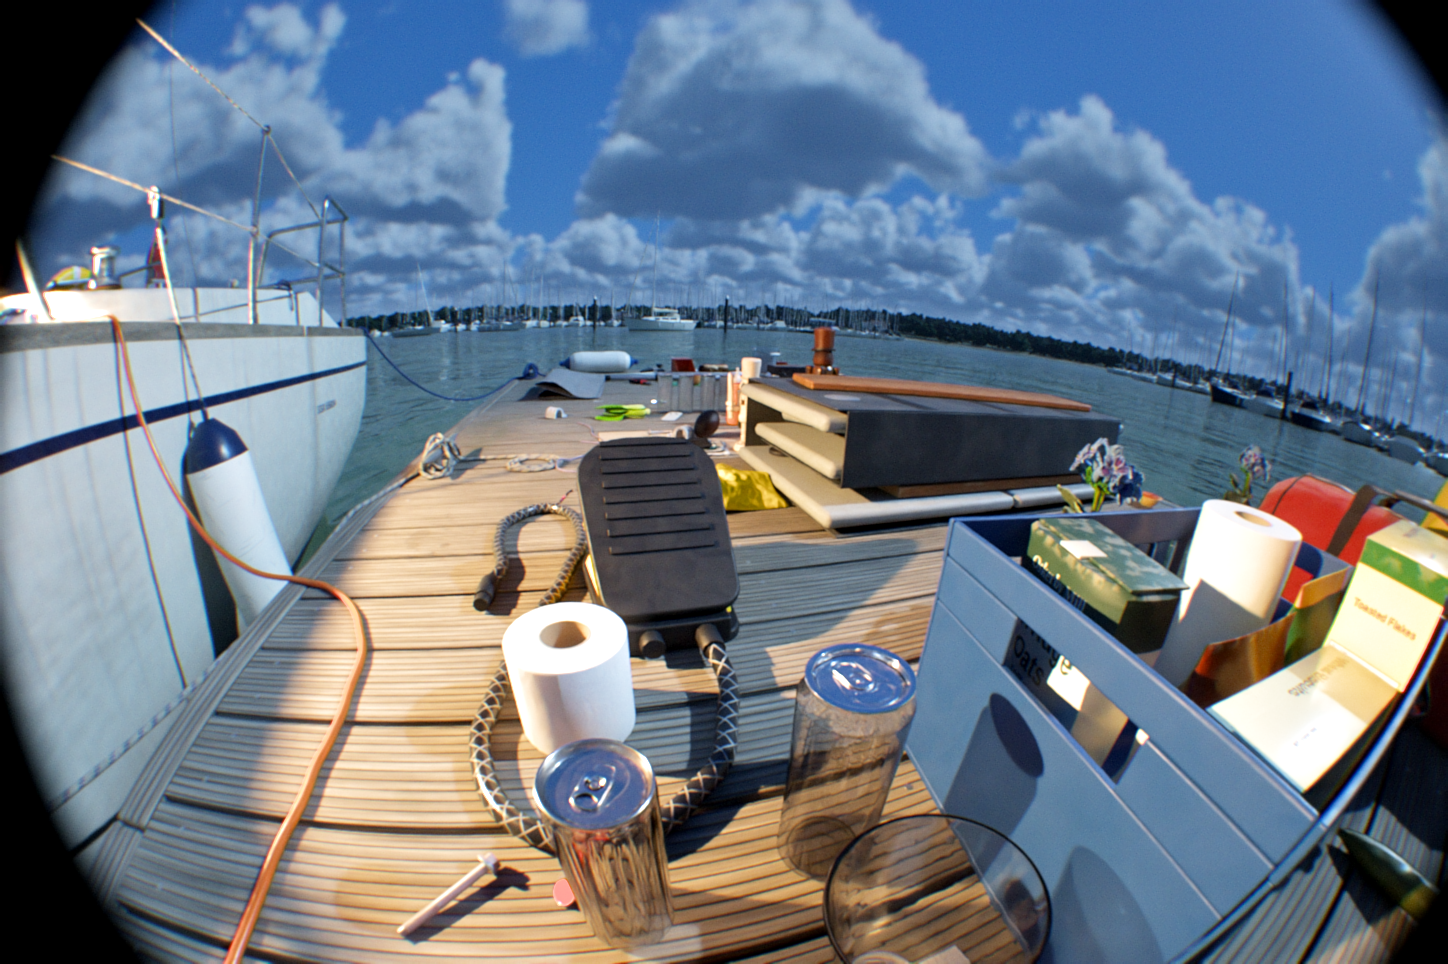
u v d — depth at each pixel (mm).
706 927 242
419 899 215
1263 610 318
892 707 229
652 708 450
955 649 338
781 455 1182
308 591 530
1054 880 203
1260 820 103
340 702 366
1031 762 244
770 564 752
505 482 1042
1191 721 148
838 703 232
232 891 149
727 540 600
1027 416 982
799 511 973
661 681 483
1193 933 109
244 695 326
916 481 925
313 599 523
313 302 1501
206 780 218
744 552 786
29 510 172
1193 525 416
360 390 1902
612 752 221
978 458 965
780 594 670
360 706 370
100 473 323
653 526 585
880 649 276
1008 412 979
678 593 536
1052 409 1134
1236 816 114
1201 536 374
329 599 532
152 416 451
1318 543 479
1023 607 267
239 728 287
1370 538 165
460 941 197
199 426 565
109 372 328
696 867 287
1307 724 128
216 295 881
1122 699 187
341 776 289
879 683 253
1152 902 137
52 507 218
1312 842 78
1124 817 170
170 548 509
